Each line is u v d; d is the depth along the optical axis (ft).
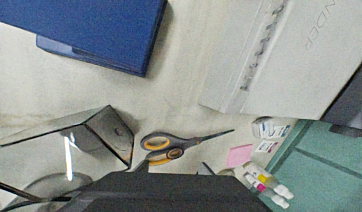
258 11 0.327
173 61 0.489
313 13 0.359
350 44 0.490
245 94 0.408
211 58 0.539
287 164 1.134
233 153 0.904
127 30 0.275
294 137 1.114
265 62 0.379
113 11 0.243
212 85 0.488
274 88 0.446
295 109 0.563
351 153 0.813
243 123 0.824
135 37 0.293
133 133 0.568
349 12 0.409
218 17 0.475
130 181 0.217
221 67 0.447
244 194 0.196
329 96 0.623
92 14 0.225
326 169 0.907
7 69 0.342
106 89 0.450
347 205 0.801
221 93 0.428
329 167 0.895
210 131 0.745
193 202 0.178
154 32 0.371
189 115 0.635
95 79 0.424
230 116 0.748
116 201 0.171
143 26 0.294
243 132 0.869
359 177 0.776
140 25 0.288
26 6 0.175
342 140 0.855
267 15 0.305
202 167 0.397
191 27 0.457
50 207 0.395
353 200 0.782
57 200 0.421
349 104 0.589
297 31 0.368
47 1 0.185
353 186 0.789
